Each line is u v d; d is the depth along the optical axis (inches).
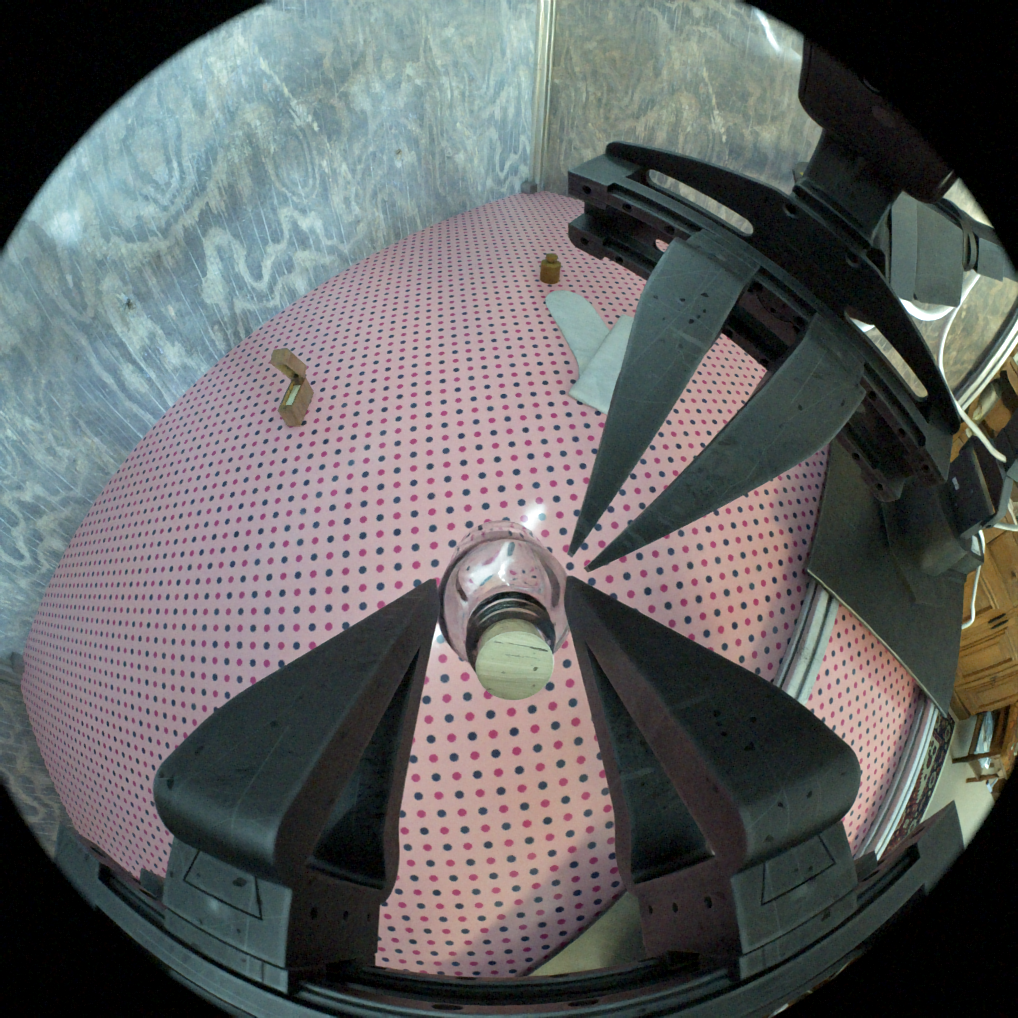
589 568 3.24
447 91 14.10
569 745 10.18
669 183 20.86
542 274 19.22
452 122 16.83
